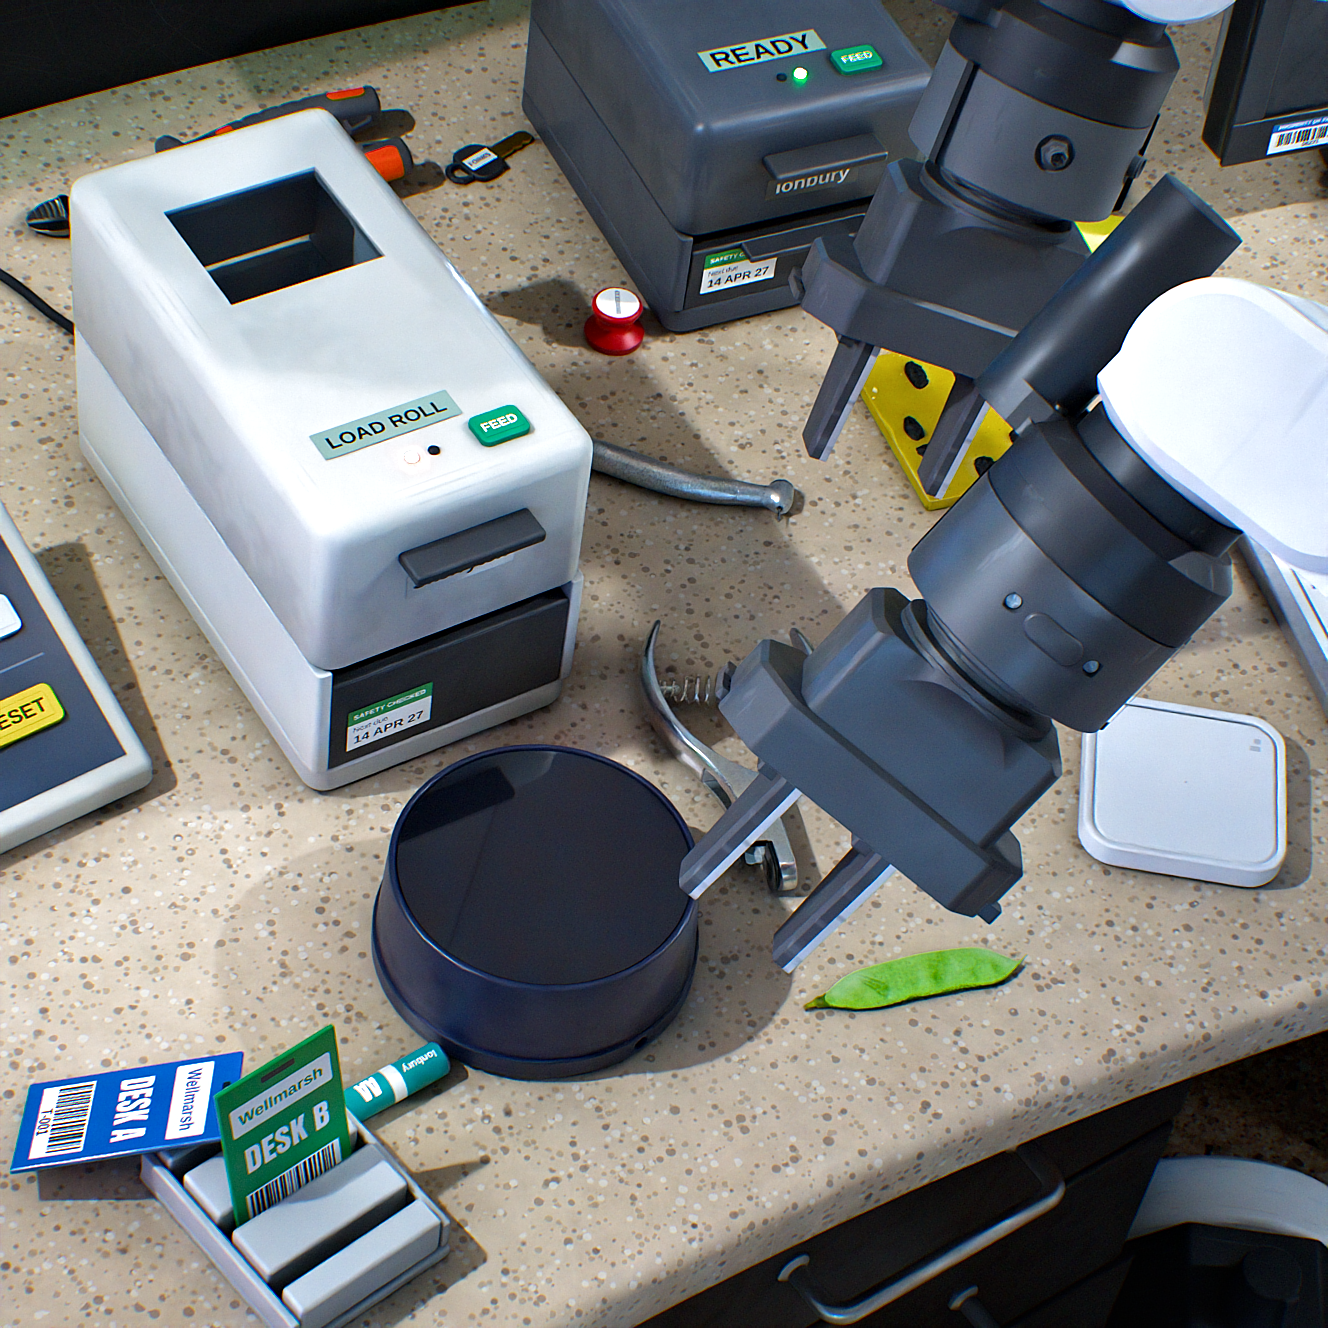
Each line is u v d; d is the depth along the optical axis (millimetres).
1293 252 1676
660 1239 1244
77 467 1479
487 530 1284
